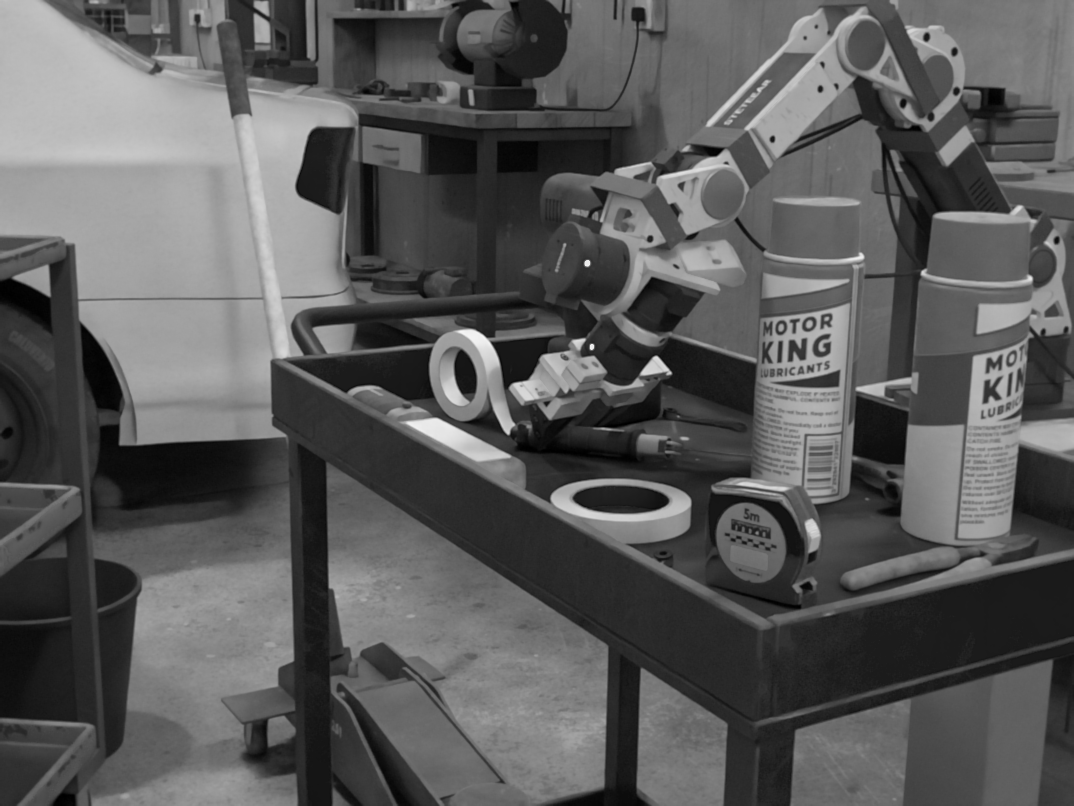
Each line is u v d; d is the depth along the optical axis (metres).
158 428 3.144
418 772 2.028
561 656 2.764
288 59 5.716
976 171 1.348
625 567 0.928
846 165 3.760
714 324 4.318
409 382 1.536
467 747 2.103
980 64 3.343
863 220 3.728
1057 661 2.785
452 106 4.697
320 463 1.471
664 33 4.378
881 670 0.871
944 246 1.090
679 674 0.891
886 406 1.333
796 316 1.184
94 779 2.277
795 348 1.190
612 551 0.940
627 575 0.927
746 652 0.827
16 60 2.884
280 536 3.394
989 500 1.115
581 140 4.840
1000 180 2.531
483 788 1.989
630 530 1.113
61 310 1.918
